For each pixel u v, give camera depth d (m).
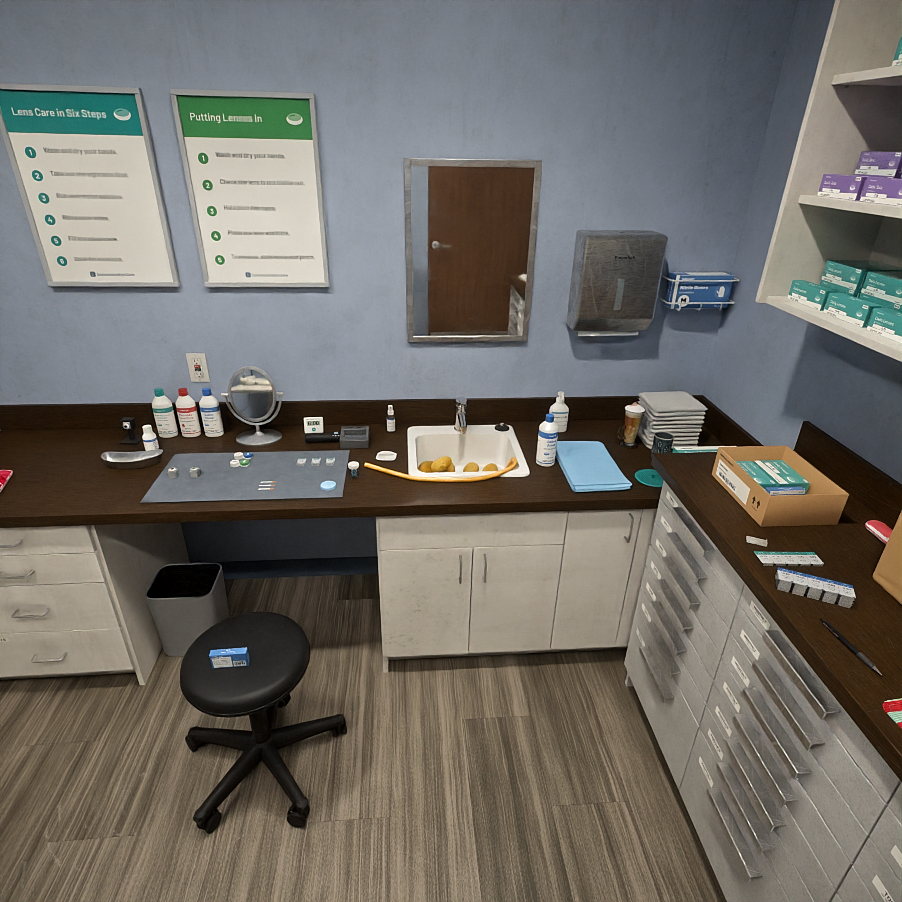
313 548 2.635
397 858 1.650
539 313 2.209
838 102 1.359
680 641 1.684
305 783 1.836
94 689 2.136
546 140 1.939
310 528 2.584
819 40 1.725
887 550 1.250
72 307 2.074
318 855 1.654
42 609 1.935
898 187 1.198
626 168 1.998
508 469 1.999
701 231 2.114
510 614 2.103
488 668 2.245
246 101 1.816
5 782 1.830
